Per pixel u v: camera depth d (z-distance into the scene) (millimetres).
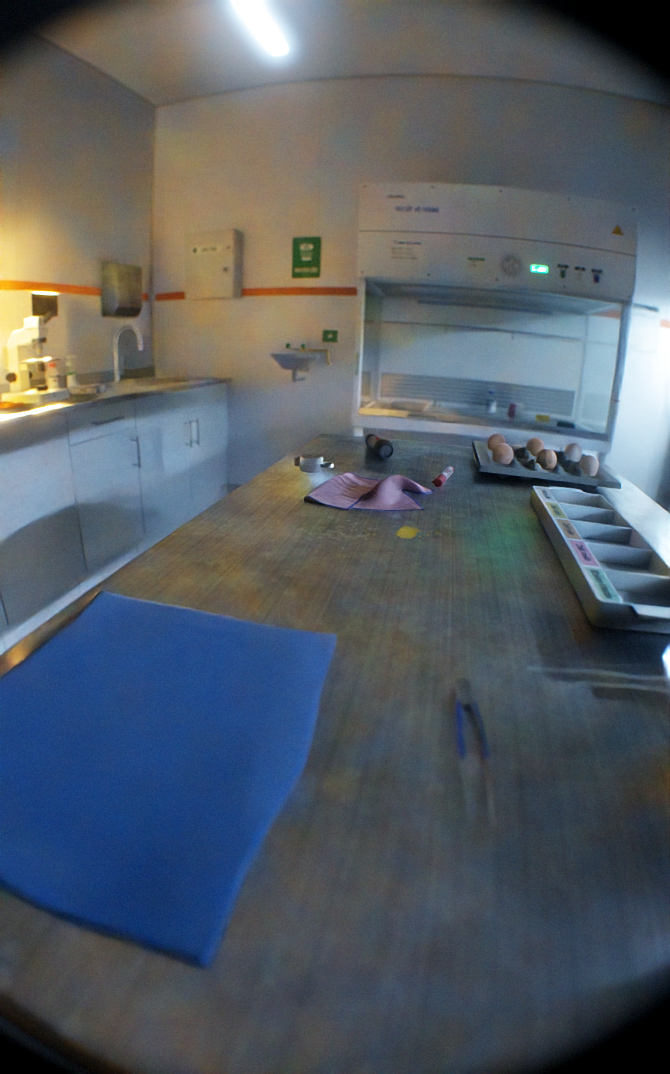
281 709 326
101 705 320
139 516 2487
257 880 211
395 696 349
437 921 190
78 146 2189
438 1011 148
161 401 2534
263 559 568
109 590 484
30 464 1699
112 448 2187
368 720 325
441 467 1035
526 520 728
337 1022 146
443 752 296
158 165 2884
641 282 2411
